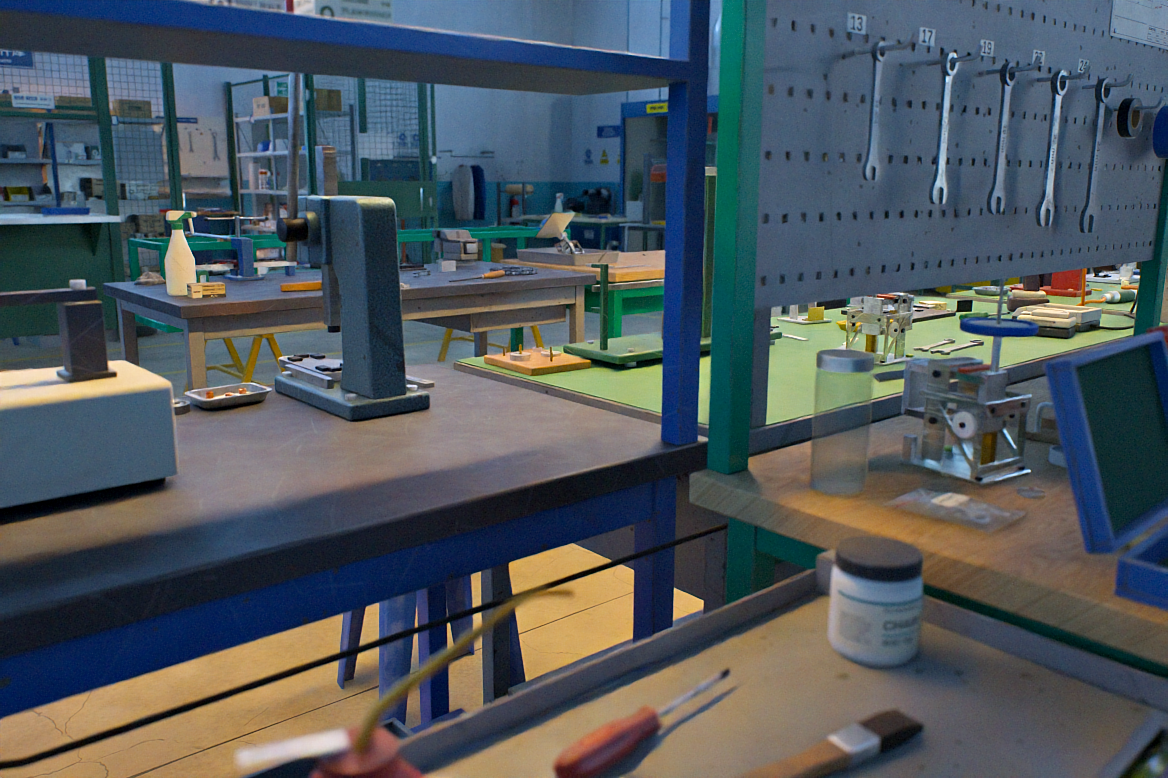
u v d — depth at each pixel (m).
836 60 1.224
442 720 1.889
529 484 1.156
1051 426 1.372
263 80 11.180
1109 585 0.870
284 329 3.040
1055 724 0.755
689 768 0.696
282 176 12.737
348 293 1.478
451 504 1.085
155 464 1.123
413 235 5.598
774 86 1.154
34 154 8.728
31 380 1.121
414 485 1.146
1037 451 1.305
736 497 1.143
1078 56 1.656
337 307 1.587
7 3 0.739
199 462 1.235
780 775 0.666
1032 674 0.832
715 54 12.678
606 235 14.445
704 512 1.576
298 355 1.703
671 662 0.849
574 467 1.221
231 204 12.338
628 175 13.241
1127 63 1.789
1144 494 0.942
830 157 1.247
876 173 1.254
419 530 1.059
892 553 0.853
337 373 1.589
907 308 1.960
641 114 12.723
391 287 1.467
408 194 8.367
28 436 1.031
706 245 2.017
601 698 0.790
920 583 0.845
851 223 1.299
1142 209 1.943
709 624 0.889
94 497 1.097
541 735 0.736
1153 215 1.985
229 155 12.226
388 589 1.097
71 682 0.887
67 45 0.926
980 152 1.492
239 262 3.494
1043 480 1.177
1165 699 0.774
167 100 7.293
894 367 1.896
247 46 0.926
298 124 1.436
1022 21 1.514
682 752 0.715
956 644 0.885
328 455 1.269
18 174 8.671
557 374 1.811
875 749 0.706
